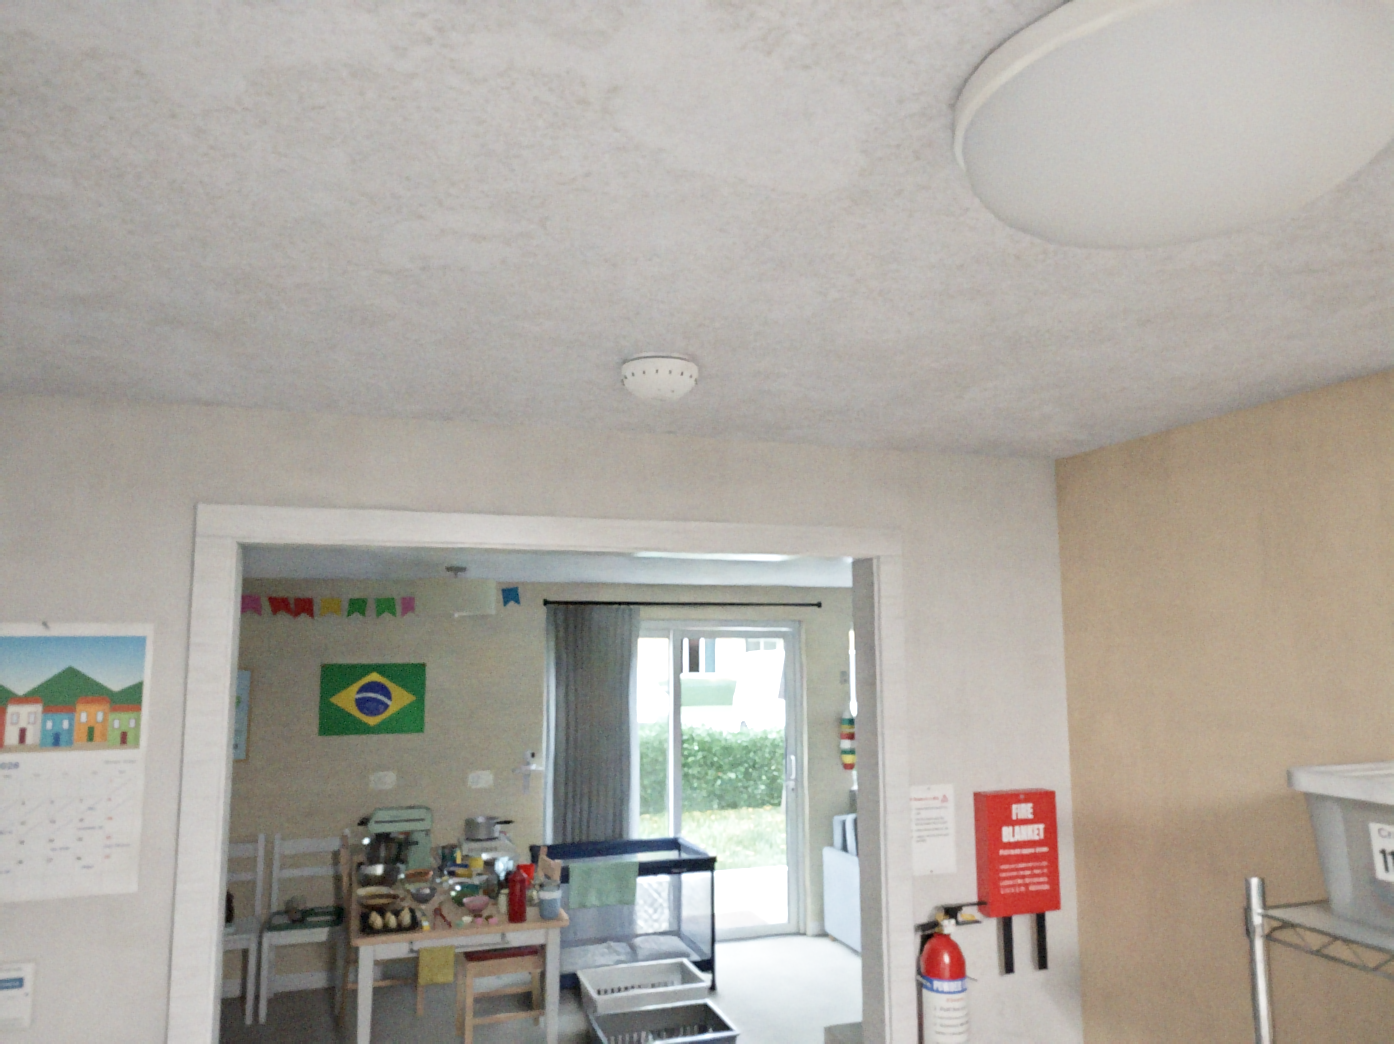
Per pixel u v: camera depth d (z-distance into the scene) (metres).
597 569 5.312
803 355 1.413
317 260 1.058
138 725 1.593
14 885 1.514
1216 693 1.784
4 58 0.694
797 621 6.940
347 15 0.648
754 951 6.311
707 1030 4.617
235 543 1.674
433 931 4.140
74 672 1.574
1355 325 1.292
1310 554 1.616
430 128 0.790
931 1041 1.896
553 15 0.649
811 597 6.924
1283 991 1.635
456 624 6.144
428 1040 4.907
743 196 0.912
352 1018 5.204
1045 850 2.046
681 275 1.106
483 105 0.757
